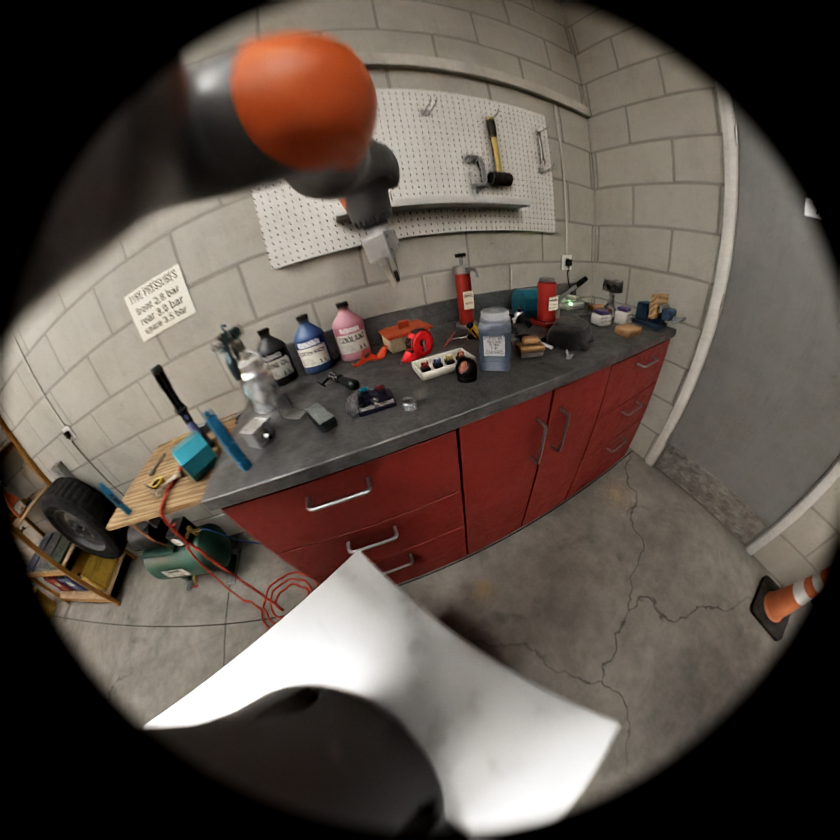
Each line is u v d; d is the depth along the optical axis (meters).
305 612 0.217
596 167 0.779
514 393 0.492
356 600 0.232
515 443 0.609
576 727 0.083
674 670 0.323
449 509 0.658
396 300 0.903
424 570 0.860
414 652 0.178
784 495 0.348
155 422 0.703
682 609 0.496
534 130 0.623
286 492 0.423
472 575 0.923
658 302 0.659
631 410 0.869
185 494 0.484
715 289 0.548
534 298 0.875
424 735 0.104
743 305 0.455
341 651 0.180
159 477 0.527
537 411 0.576
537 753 0.072
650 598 0.602
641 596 0.627
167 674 0.377
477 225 0.818
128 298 0.451
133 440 0.673
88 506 0.488
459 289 0.832
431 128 0.553
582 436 0.760
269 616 0.783
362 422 0.487
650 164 0.529
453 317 1.004
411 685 0.149
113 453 0.632
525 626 0.693
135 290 0.455
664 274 0.764
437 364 0.626
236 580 0.924
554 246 0.998
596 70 0.365
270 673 0.147
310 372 0.755
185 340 0.641
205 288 0.597
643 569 0.716
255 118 0.070
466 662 0.164
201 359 0.703
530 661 0.573
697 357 0.735
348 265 0.769
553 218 0.890
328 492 0.462
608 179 0.764
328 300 0.808
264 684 0.134
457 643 0.182
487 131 0.599
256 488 0.375
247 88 0.051
